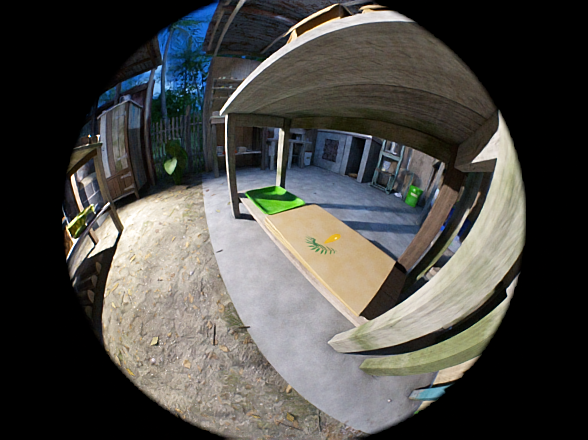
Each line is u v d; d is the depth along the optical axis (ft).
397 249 2.412
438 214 0.819
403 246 2.507
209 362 0.589
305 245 1.396
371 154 6.142
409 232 3.061
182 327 0.814
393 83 0.316
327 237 1.540
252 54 3.126
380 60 0.185
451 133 0.369
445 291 0.193
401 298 1.404
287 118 2.278
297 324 1.207
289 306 1.404
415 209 4.916
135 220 2.062
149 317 0.650
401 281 1.148
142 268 1.175
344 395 0.372
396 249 2.411
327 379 0.600
